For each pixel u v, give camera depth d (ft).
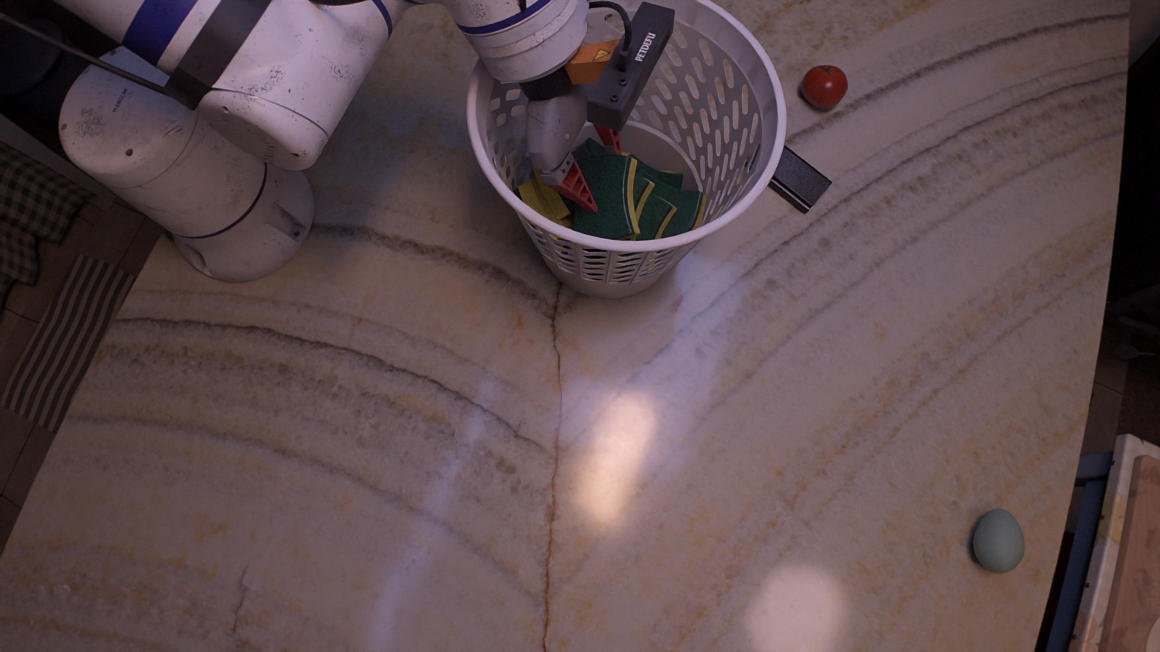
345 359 2.641
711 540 2.467
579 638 2.379
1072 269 2.745
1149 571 2.600
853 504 2.497
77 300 5.541
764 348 2.653
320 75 1.453
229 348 2.652
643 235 2.278
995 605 2.393
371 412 2.587
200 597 2.404
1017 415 2.581
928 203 2.819
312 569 2.436
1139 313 3.804
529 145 1.827
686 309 2.693
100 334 5.461
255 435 2.563
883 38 3.042
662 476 2.527
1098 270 2.745
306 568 2.437
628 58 1.549
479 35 1.551
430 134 2.896
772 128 1.841
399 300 2.703
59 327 5.477
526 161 2.428
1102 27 3.098
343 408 2.591
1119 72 3.026
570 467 2.536
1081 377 2.621
